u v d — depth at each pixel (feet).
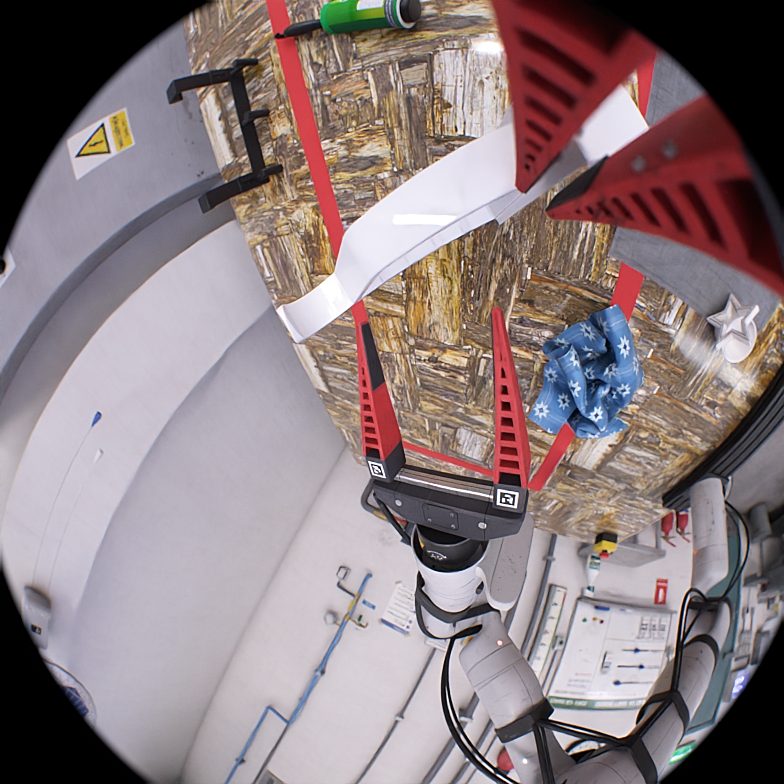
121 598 1.583
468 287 1.140
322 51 0.380
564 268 0.837
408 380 1.881
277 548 5.227
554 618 3.749
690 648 0.306
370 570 5.156
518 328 1.170
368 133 0.713
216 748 1.793
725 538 0.553
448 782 1.788
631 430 1.179
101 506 1.223
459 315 1.286
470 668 0.648
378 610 4.589
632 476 1.415
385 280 0.490
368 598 4.771
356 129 0.707
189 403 2.838
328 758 2.302
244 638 4.153
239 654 3.864
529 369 1.314
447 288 1.197
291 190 1.044
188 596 2.880
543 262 0.870
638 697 1.726
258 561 4.656
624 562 3.732
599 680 2.501
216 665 3.257
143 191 0.926
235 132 0.754
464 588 0.658
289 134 0.765
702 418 0.781
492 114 0.505
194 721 2.043
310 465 5.910
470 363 1.495
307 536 5.793
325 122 0.696
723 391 0.601
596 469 1.581
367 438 0.624
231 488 3.822
